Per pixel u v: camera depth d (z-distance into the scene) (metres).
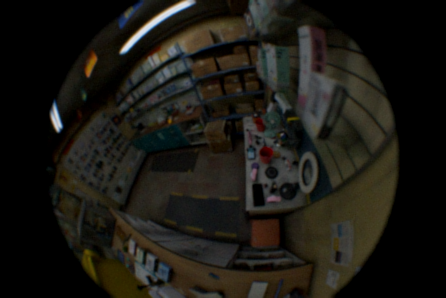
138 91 1.637
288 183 0.584
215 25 0.692
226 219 1.302
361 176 0.119
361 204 0.096
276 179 0.643
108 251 0.928
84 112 0.710
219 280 0.297
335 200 0.243
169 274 0.315
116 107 1.760
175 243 0.664
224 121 1.758
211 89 1.452
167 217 1.498
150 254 0.409
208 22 0.638
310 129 0.181
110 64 0.526
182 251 0.521
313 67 0.123
